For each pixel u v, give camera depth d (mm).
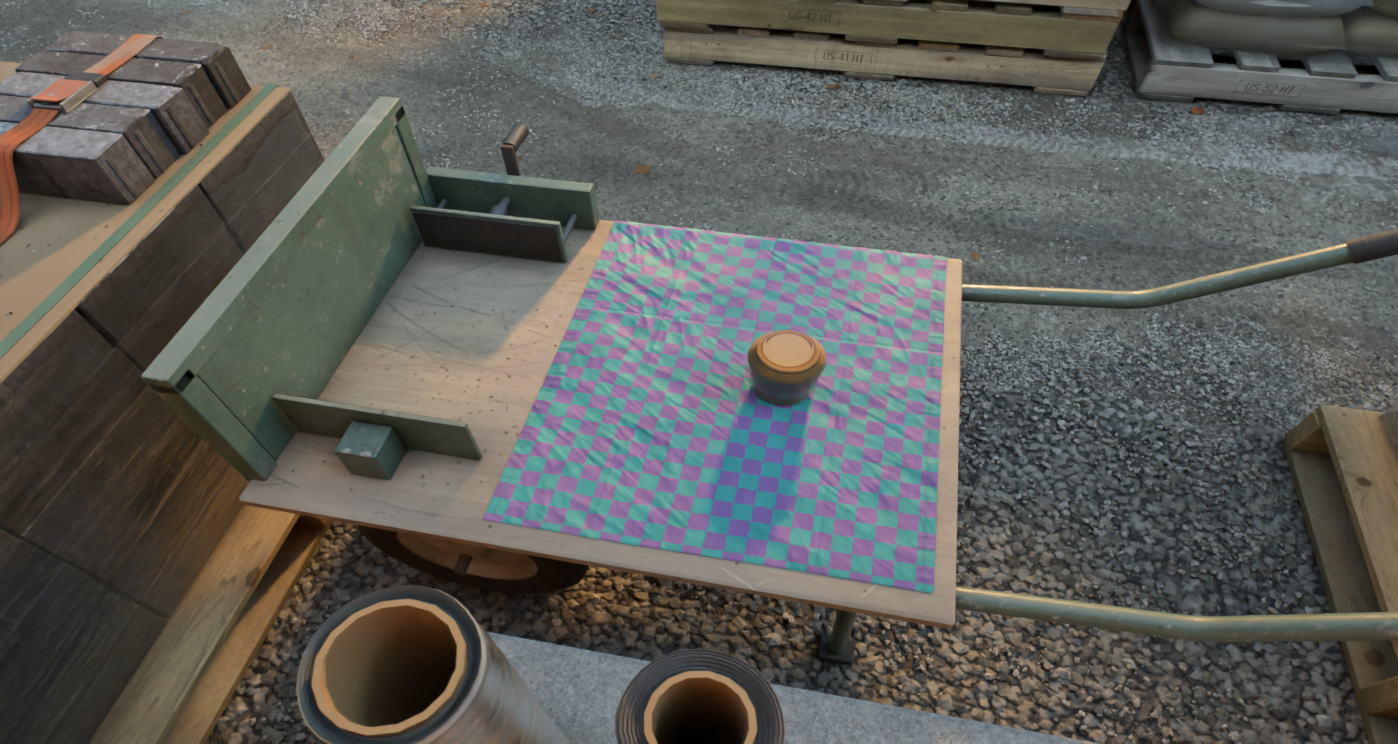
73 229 995
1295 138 2028
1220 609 1255
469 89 2257
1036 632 1238
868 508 923
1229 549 1320
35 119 1012
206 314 841
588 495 943
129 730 1057
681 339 1096
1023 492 1394
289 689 1207
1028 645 1225
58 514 940
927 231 1829
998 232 1822
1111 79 2220
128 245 973
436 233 1197
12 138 984
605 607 1278
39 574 931
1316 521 1325
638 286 1164
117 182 997
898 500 929
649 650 1232
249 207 1156
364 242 1084
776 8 2113
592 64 2331
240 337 880
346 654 463
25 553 908
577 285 1170
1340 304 1657
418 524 925
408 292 1169
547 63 2337
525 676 876
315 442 1002
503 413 1024
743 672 472
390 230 1144
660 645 1237
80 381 937
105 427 982
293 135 1220
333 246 1017
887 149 2033
